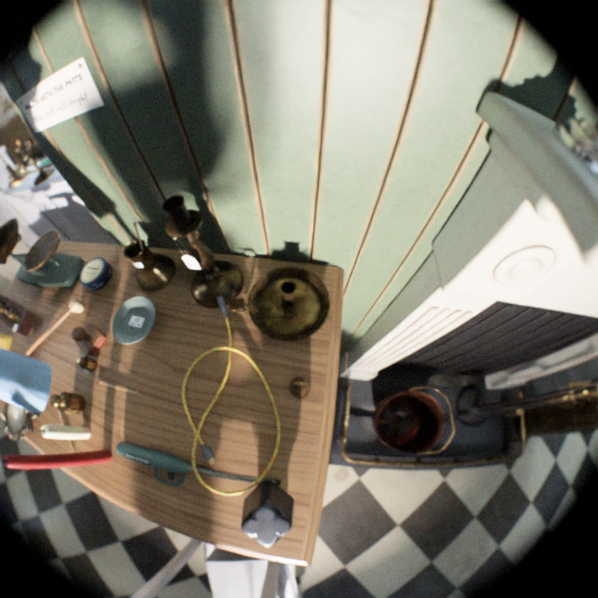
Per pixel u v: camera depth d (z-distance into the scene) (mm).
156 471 277
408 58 149
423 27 121
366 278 475
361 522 749
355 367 911
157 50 168
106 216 427
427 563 591
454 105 172
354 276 477
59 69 163
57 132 249
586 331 428
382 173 265
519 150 119
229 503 263
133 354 380
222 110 228
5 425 281
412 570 586
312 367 359
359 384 1057
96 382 354
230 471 287
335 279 438
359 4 118
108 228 466
